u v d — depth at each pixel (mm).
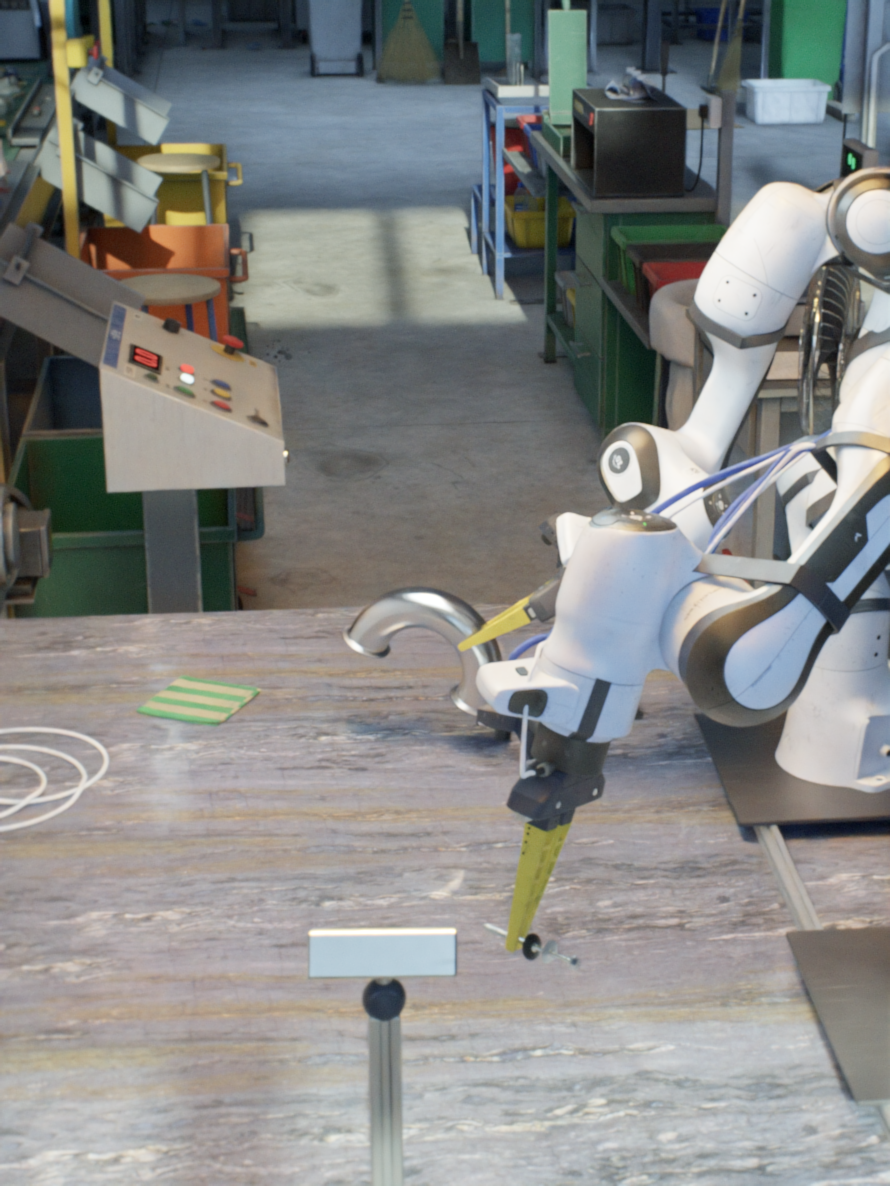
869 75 9101
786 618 1604
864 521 1623
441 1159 1811
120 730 2613
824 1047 1980
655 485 2357
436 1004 2040
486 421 6952
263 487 6275
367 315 8297
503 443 6725
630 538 1642
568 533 2372
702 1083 1922
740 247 2320
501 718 1717
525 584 5550
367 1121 1861
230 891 2240
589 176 6526
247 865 2294
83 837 2349
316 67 14752
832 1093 1910
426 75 14540
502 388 7332
